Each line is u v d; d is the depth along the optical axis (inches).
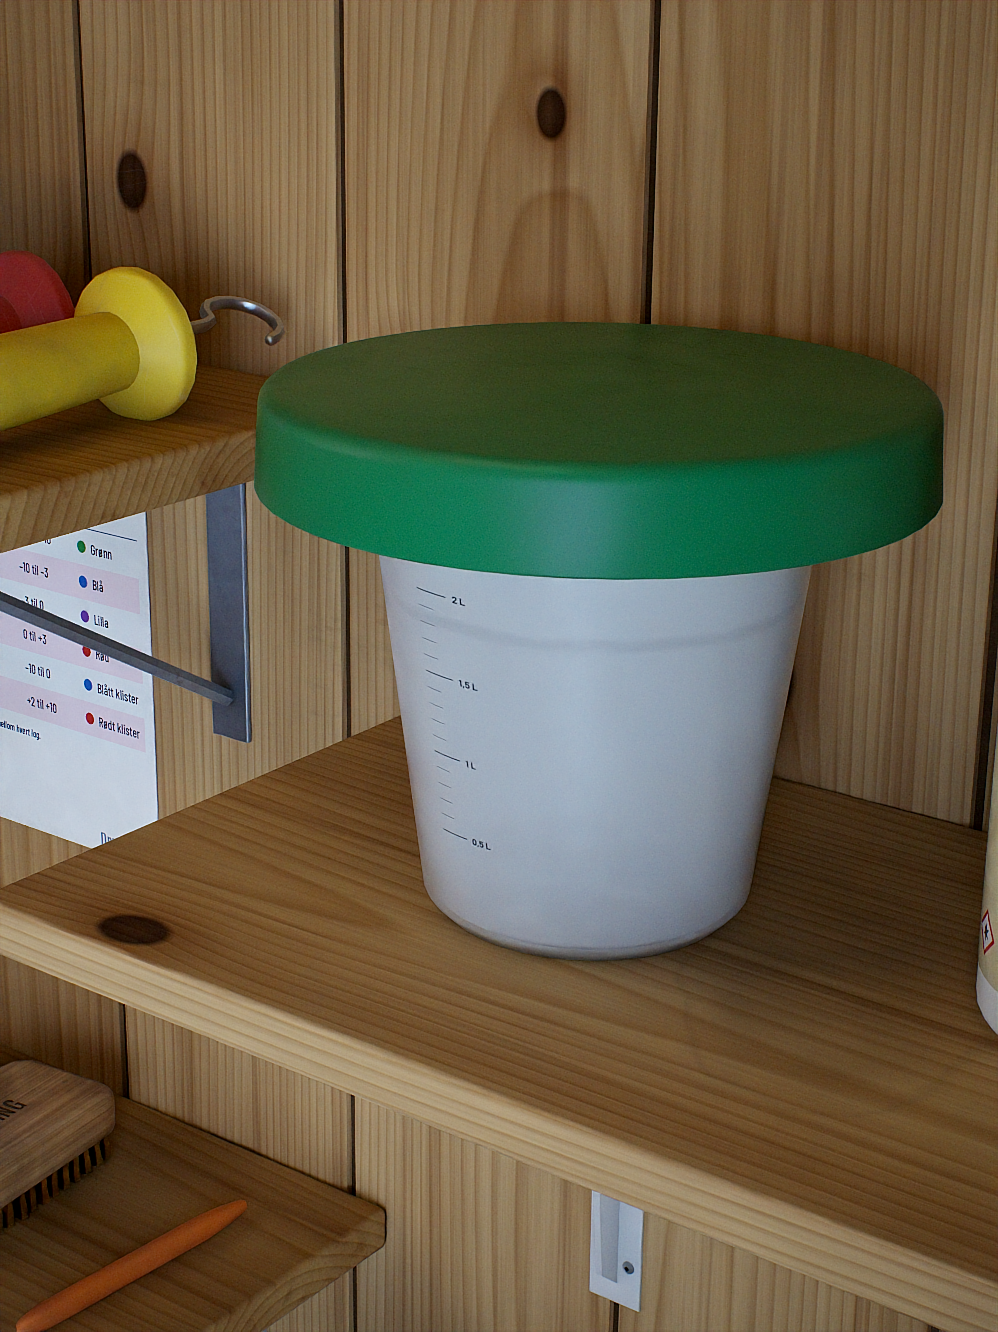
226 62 37.62
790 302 32.54
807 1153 24.52
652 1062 26.34
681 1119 25.15
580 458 24.69
